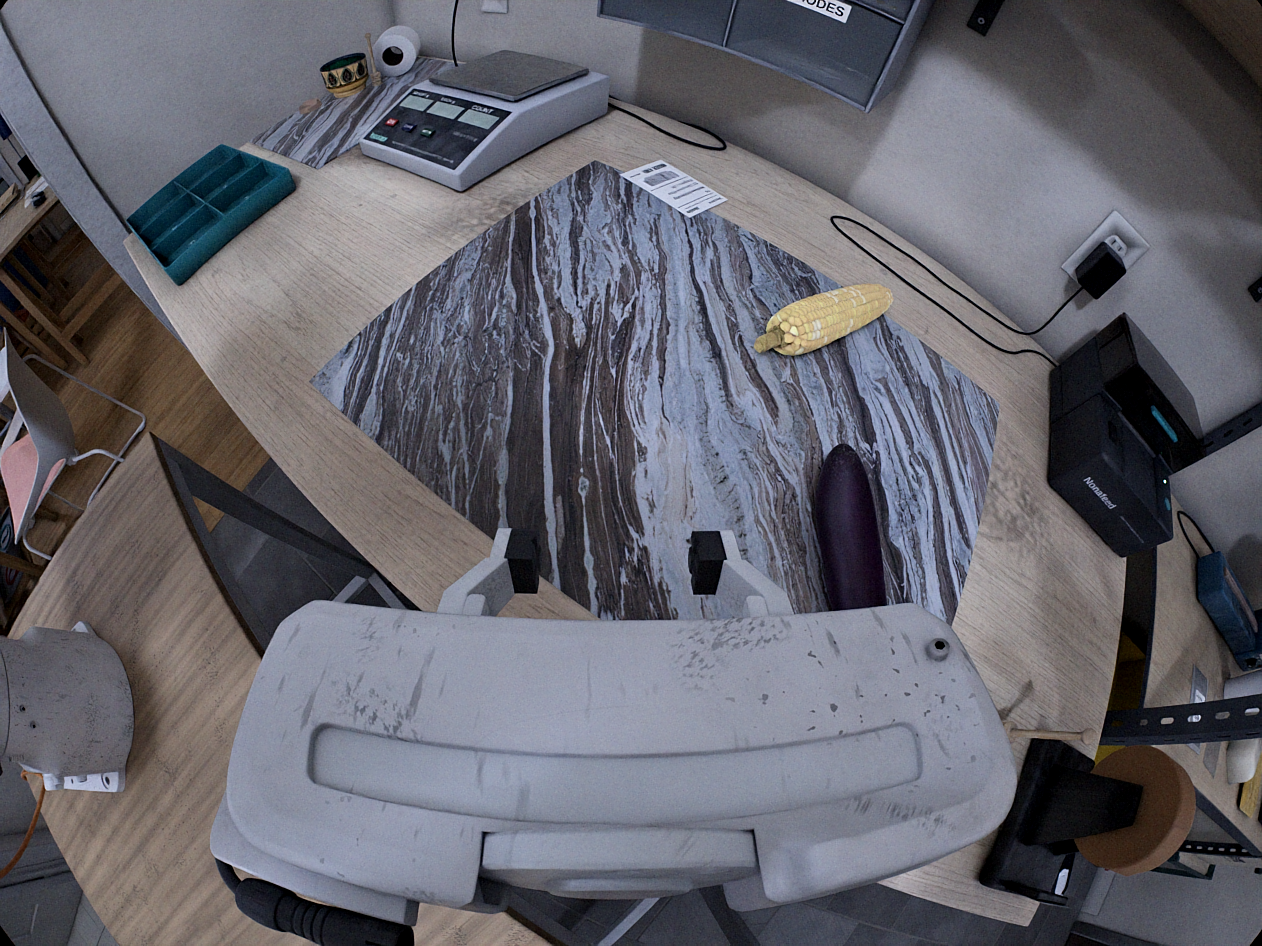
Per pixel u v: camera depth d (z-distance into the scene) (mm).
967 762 73
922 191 465
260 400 326
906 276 489
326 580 1087
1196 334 294
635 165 507
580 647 108
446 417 339
